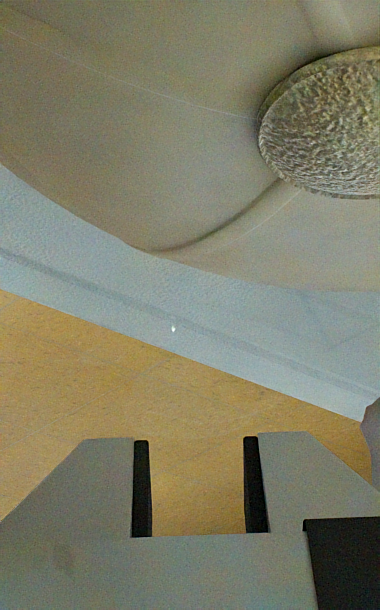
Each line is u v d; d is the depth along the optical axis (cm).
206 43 16.1
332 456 17.4
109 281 47.8
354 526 12.4
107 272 47.3
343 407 57.7
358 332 51.6
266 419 237.9
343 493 16.5
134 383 223.9
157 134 17.8
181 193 19.1
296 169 17.7
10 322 204.3
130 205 19.9
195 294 48.8
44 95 17.7
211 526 286.5
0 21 16.6
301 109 16.6
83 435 242.5
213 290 48.5
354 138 16.7
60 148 18.8
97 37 16.3
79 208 21.0
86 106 17.6
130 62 16.5
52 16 16.2
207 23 15.8
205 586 11.9
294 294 48.9
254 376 54.8
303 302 49.4
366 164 17.1
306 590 11.8
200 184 18.8
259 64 16.4
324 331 51.5
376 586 11.7
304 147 17.1
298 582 11.9
